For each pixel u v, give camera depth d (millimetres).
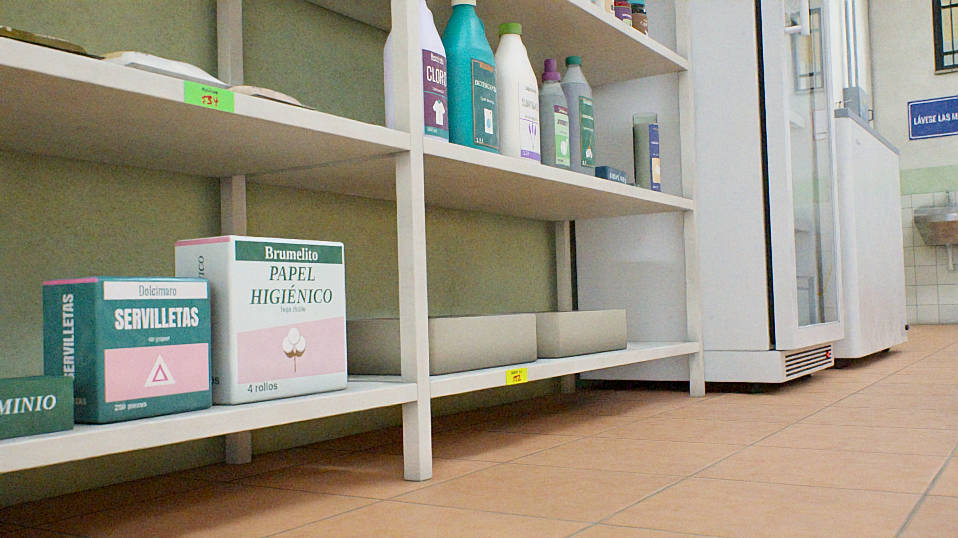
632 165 2538
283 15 1715
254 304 1103
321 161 1398
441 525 1042
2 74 848
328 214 1794
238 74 1546
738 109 2382
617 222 2560
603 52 2162
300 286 1170
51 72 855
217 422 1002
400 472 1387
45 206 1294
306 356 1174
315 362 1187
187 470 1465
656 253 2496
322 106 1794
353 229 1856
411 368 1319
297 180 1593
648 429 1767
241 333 1083
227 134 1165
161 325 988
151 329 977
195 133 1152
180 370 1007
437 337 1446
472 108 1542
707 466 1357
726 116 2399
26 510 1195
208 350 1042
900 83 7130
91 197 1357
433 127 1437
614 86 2571
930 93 7015
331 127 1182
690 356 2337
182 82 983
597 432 1748
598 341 1942
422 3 1466
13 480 1237
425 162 1439
